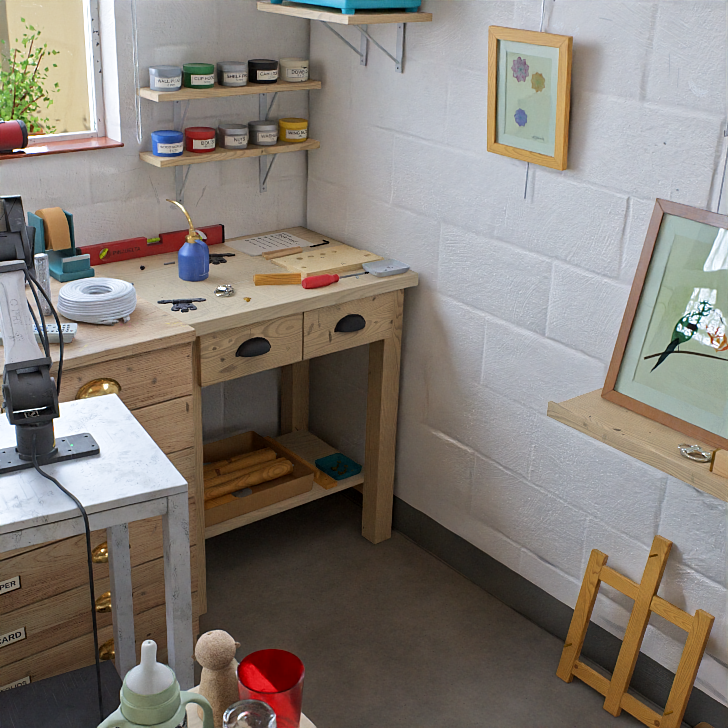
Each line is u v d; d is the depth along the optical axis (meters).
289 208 3.269
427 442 3.082
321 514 3.366
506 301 2.707
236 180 3.112
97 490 1.720
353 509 3.401
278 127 3.146
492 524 2.937
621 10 2.247
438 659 2.732
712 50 2.103
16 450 1.806
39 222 2.600
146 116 2.873
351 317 2.816
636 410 2.287
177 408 2.378
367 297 2.839
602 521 2.609
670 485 2.425
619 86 2.291
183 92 2.778
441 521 3.112
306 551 3.169
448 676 2.672
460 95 2.673
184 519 1.776
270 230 3.252
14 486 1.723
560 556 2.755
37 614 2.324
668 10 2.162
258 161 3.139
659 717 2.465
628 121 2.292
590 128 2.376
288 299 2.674
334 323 2.796
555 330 2.595
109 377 2.241
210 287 2.737
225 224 3.142
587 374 2.541
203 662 1.318
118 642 2.234
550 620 2.834
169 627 1.864
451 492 3.044
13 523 1.625
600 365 2.506
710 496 2.346
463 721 2.525
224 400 3.356
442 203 2.809
